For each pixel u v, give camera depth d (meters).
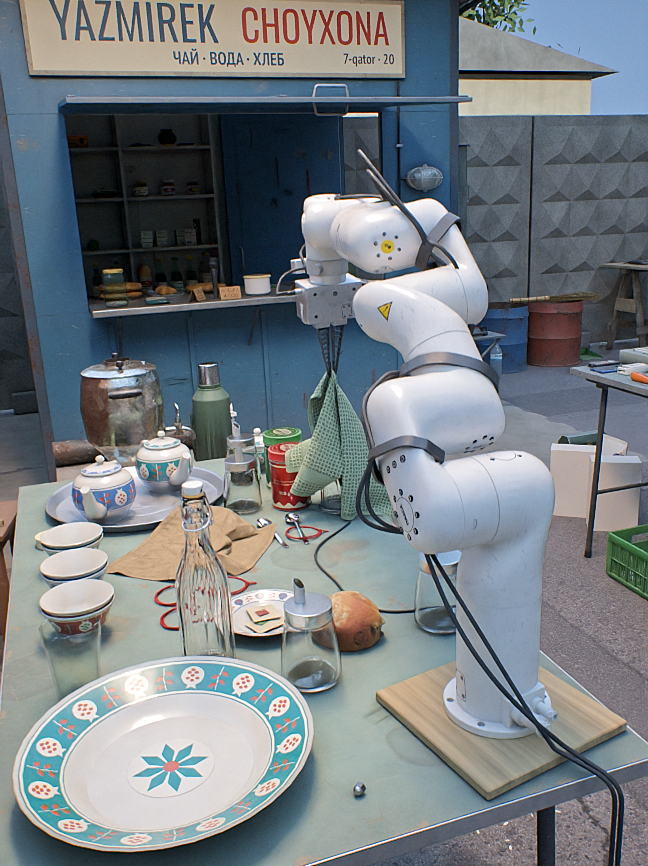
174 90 3.532
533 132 6.493
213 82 3.577
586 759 0.832
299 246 5.534
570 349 6.428
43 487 1.822
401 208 1.038
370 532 1.485
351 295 1.420
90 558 1.305
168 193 5.102
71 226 3.532
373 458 0.841
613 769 0.843
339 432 1.510
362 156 1.068
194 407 2.258
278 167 5.338
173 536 1.504
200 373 2.240
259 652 1.097
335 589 1.269
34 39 3.283
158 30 3.428
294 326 3.990
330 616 0.992
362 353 4.150
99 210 5.179
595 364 2.813
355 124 5.977
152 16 3.407
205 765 0.868
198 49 3.500
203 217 5.407
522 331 6.256
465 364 0.882
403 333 0.927
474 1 4.352
